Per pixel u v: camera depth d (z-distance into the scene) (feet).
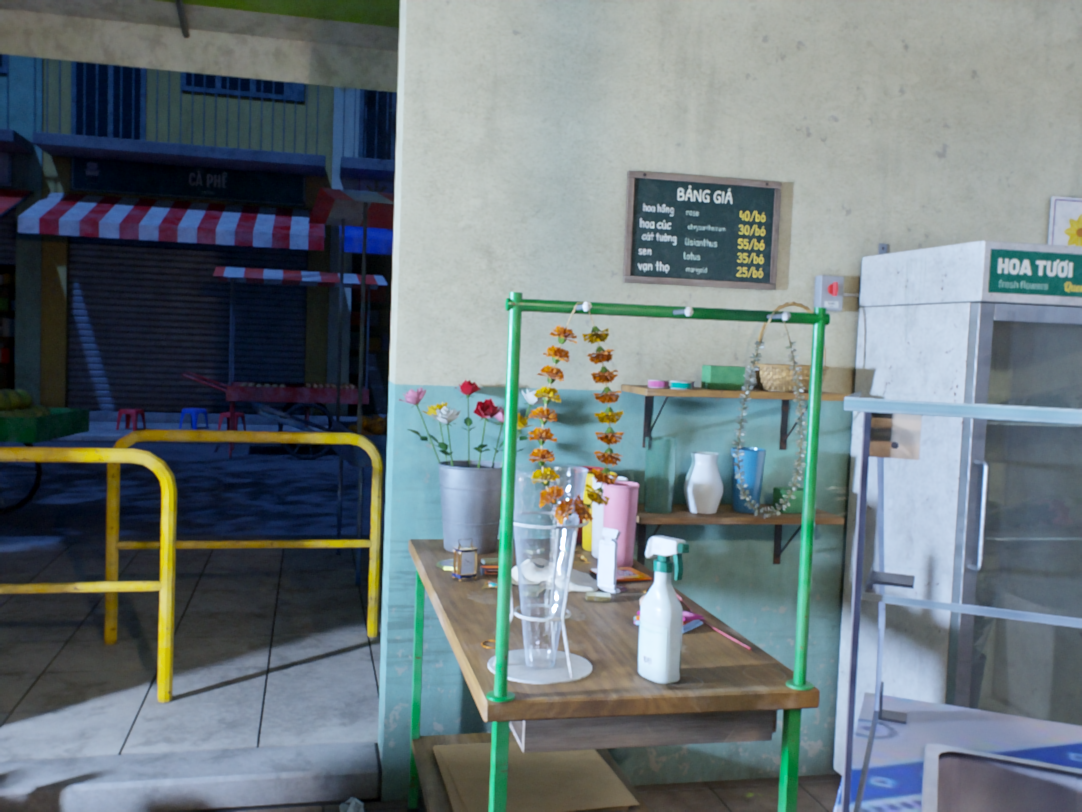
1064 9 11.170
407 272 9.801
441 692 10.147
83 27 15.689
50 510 24.875
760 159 10.516
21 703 11.459
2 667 12.634
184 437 13.671
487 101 9.861
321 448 40.336
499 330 10.035
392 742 10.072
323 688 12.266
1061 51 11.196
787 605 10.918
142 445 39.010
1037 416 2.317
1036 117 11.184
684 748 10.763
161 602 11.564
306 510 26.208
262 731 10.894
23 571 17.459
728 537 10.716
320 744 10.598
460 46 9.771
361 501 17.206
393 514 9.925
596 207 10.168
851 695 2.554
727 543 10.718
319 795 9.954
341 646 13.949
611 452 5.472
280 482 30.871
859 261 10.837
